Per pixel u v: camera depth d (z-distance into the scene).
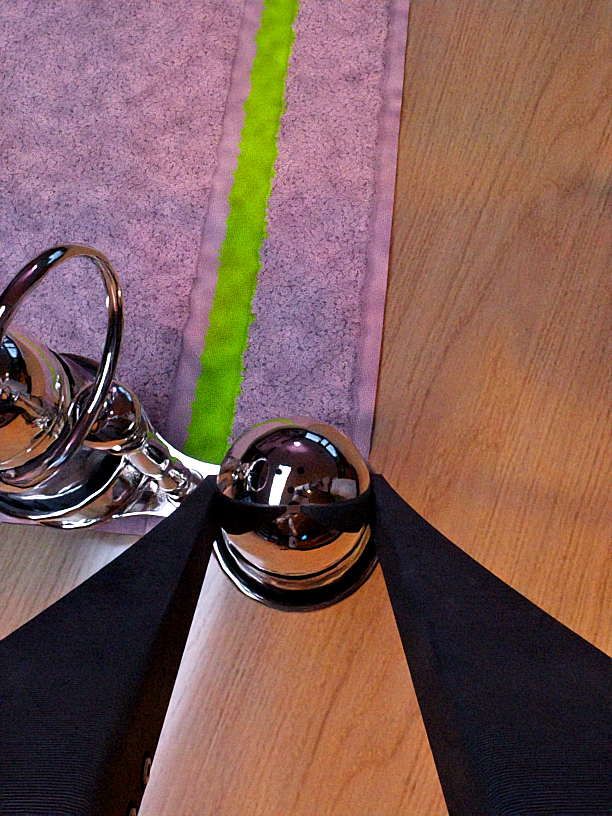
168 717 0.225
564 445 0.252
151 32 0.311
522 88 0.304
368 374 0.258
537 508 0.245
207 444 0.250
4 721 0.073
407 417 0.256
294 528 0.139
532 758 0.068
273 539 0.141
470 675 0.082
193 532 0.129
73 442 0.130
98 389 0.135
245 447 0.147
